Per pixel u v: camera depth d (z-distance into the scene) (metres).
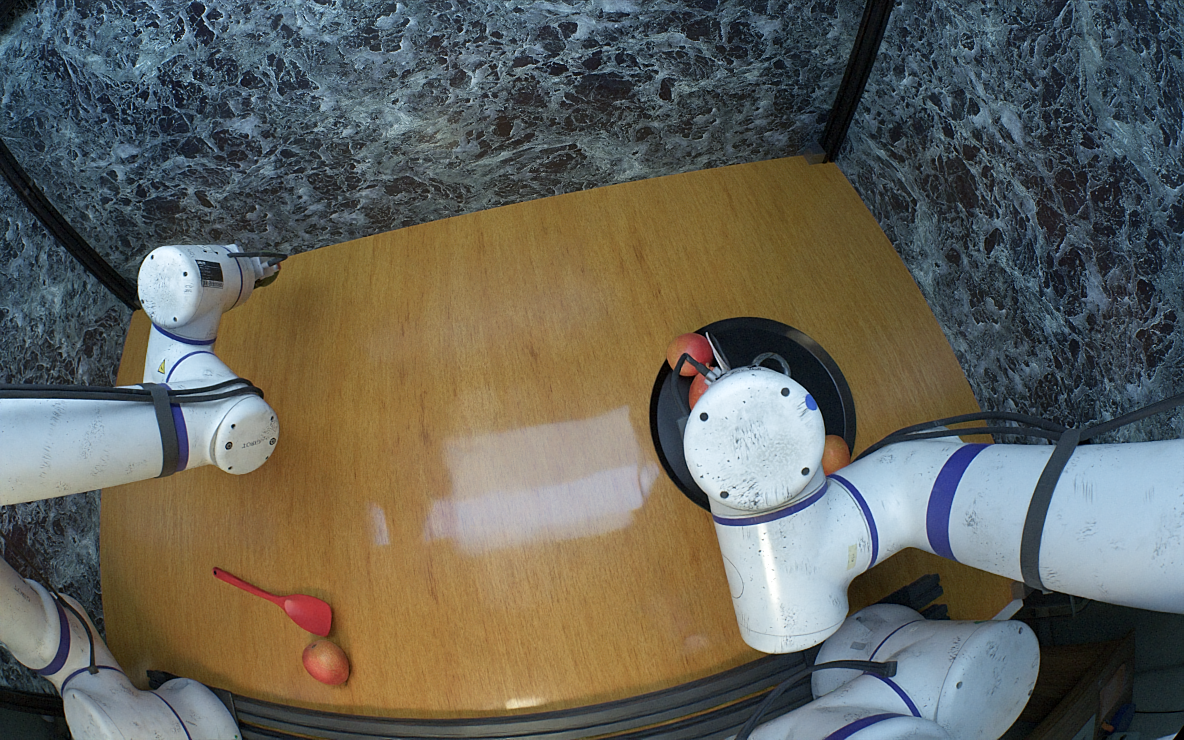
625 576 0.577
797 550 0.281
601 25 0.694
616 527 0.620
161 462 0.307
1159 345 0.256
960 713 0.178
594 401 0.737
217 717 0.327
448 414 0.733
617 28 0.703
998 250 0.583
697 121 0.905
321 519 0.626
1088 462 0.138
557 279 0.876
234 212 0.802
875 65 0.787
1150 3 0.163
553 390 0.752
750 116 0.917
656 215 0.953
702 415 0.297
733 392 0.291
